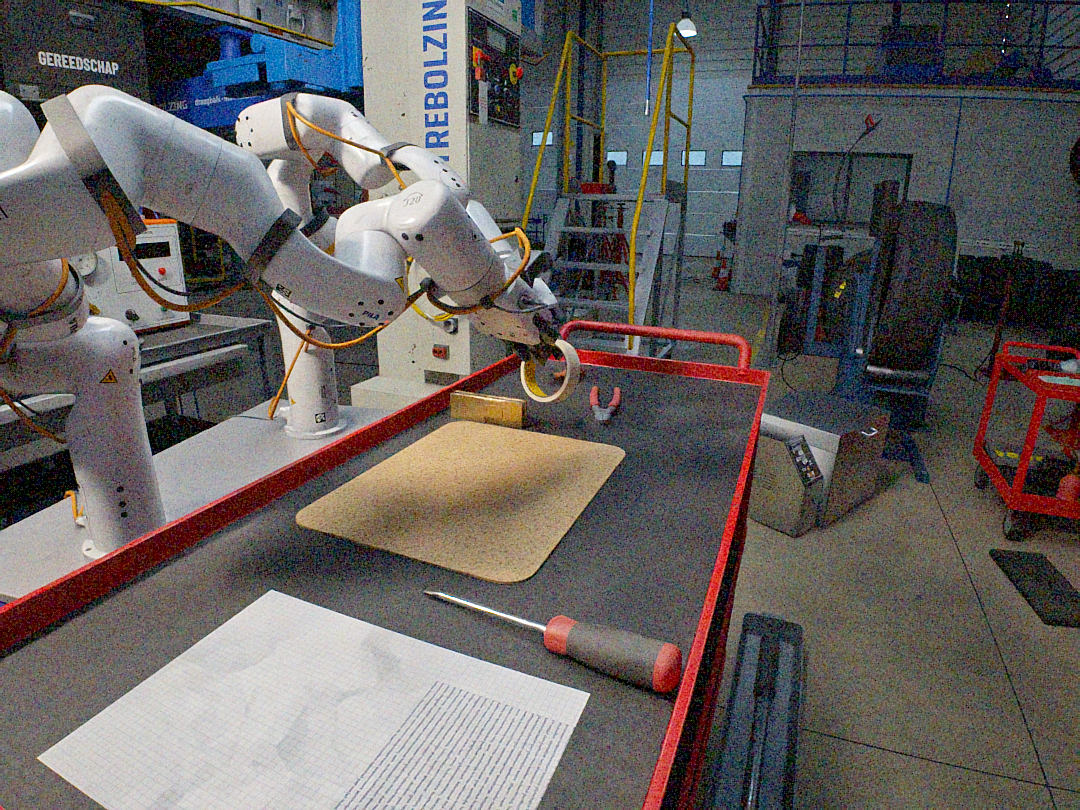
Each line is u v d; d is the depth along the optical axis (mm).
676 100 15251
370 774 348
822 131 8065
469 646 461
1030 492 2219
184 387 1384
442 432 894
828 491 2311
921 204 2606
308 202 1101
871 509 2525
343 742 370
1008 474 2385
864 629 1776
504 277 693
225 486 970
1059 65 9017
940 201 7718
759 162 8512
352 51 2055
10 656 420
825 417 2438
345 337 5707
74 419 692
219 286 8754
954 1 7003
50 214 415
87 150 409
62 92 1840
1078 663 1576
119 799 318
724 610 1038
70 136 410
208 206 508
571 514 661
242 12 2461
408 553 581
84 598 490
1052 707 1429
